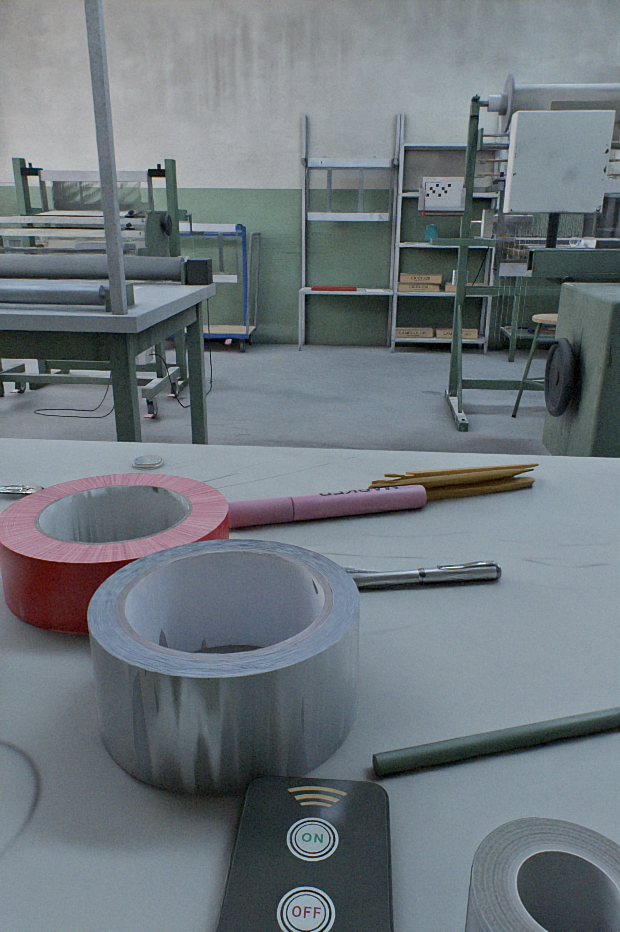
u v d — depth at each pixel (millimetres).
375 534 444
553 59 5478
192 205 6037
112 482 420
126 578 289
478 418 4063
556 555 419
